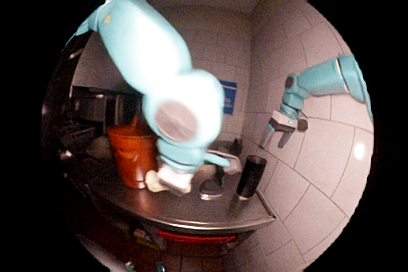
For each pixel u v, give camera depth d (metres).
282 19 0.199
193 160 0.116
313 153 0.206
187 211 0.319
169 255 0.440
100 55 0.184
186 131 0.082
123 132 0.279
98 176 0.300
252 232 0.330
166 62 0.058
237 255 0.340
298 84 0.178
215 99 0.074
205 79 0.081
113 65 0.304
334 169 0.108
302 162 0.247
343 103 0.083
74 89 0.274
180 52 0.072
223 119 0.872
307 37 0.126
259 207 0.355
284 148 0.359
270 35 0.382
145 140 0.321
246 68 0.777
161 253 0.436
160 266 0.217
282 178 0.330
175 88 0.062
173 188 0.157
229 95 0.828
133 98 0.754
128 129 0.305
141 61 0.055
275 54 0.393
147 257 0.322
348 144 0.070
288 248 0.108
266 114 0.530
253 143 0.648
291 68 0.298
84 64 0.120
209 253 0.540
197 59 0.749
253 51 0.679
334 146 0.124
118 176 0.378
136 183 0.344
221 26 0.659
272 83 0.467
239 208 0.357
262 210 0.335
